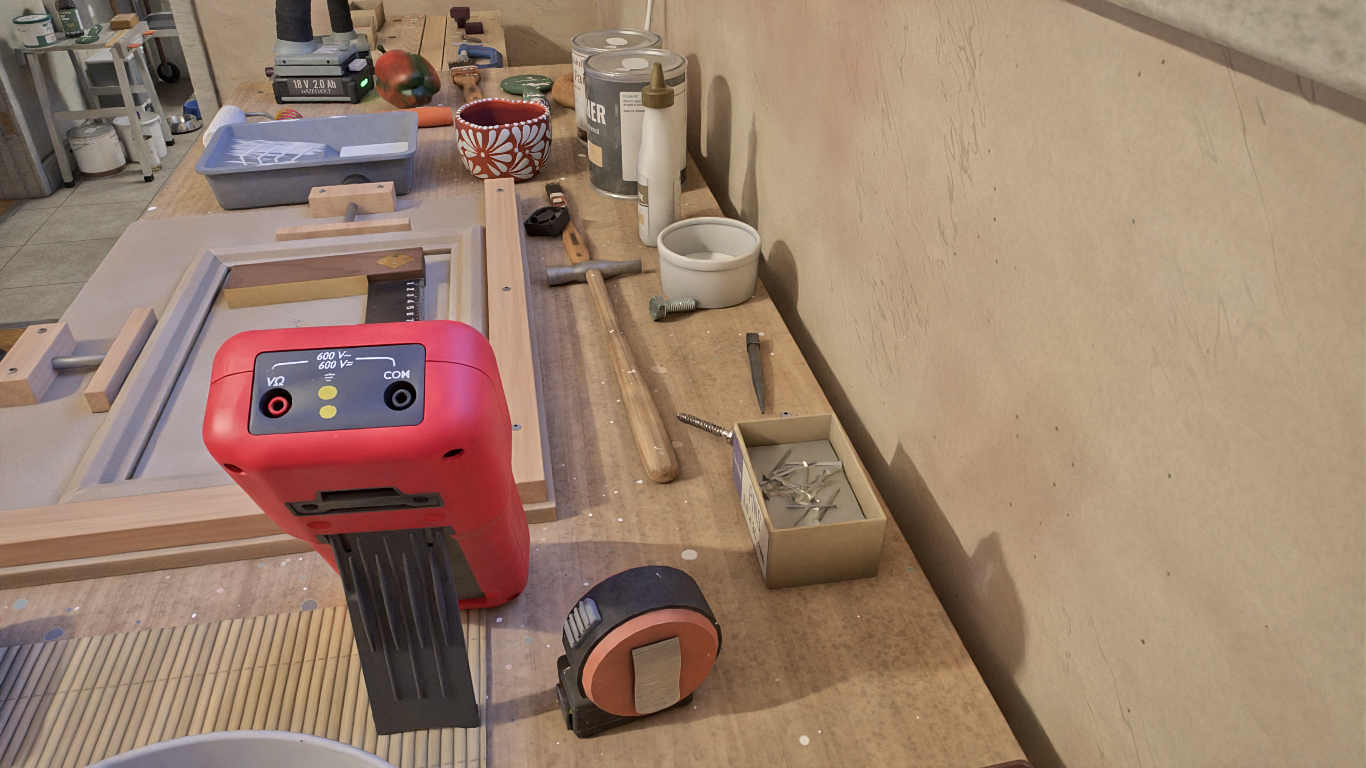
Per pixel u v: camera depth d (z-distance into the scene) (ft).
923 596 1.676
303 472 1.047
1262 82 0.935
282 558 1.756
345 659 1.548
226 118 3.613
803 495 1.772
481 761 1.390
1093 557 1.325
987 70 1.474
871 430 2.171
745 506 1.821
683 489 1.924
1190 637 1.134
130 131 11.096
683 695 1.449
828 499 1.770
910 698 1.492
